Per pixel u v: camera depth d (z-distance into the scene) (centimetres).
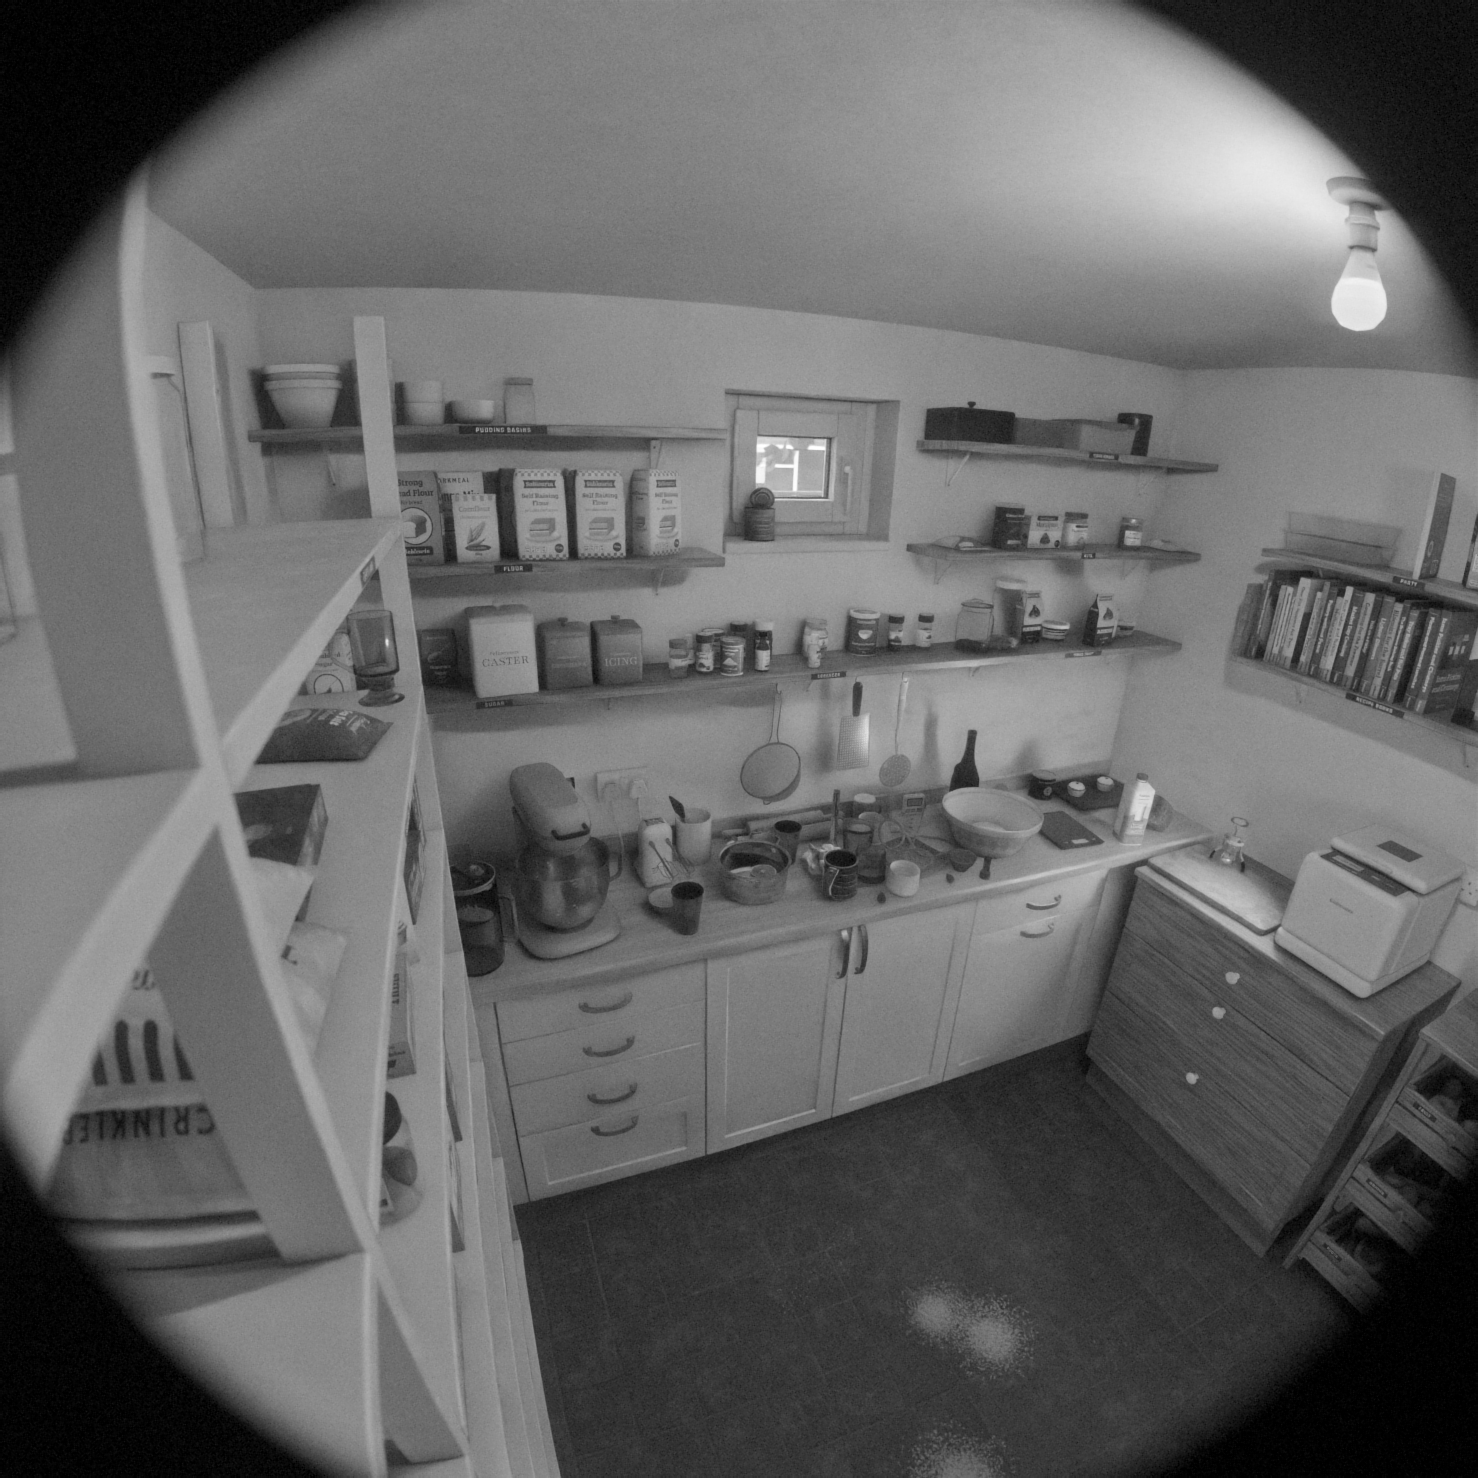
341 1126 42.1
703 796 215.0
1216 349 176.3
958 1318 172.8
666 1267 185.4
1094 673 253.0
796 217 100.4
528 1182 183.3
